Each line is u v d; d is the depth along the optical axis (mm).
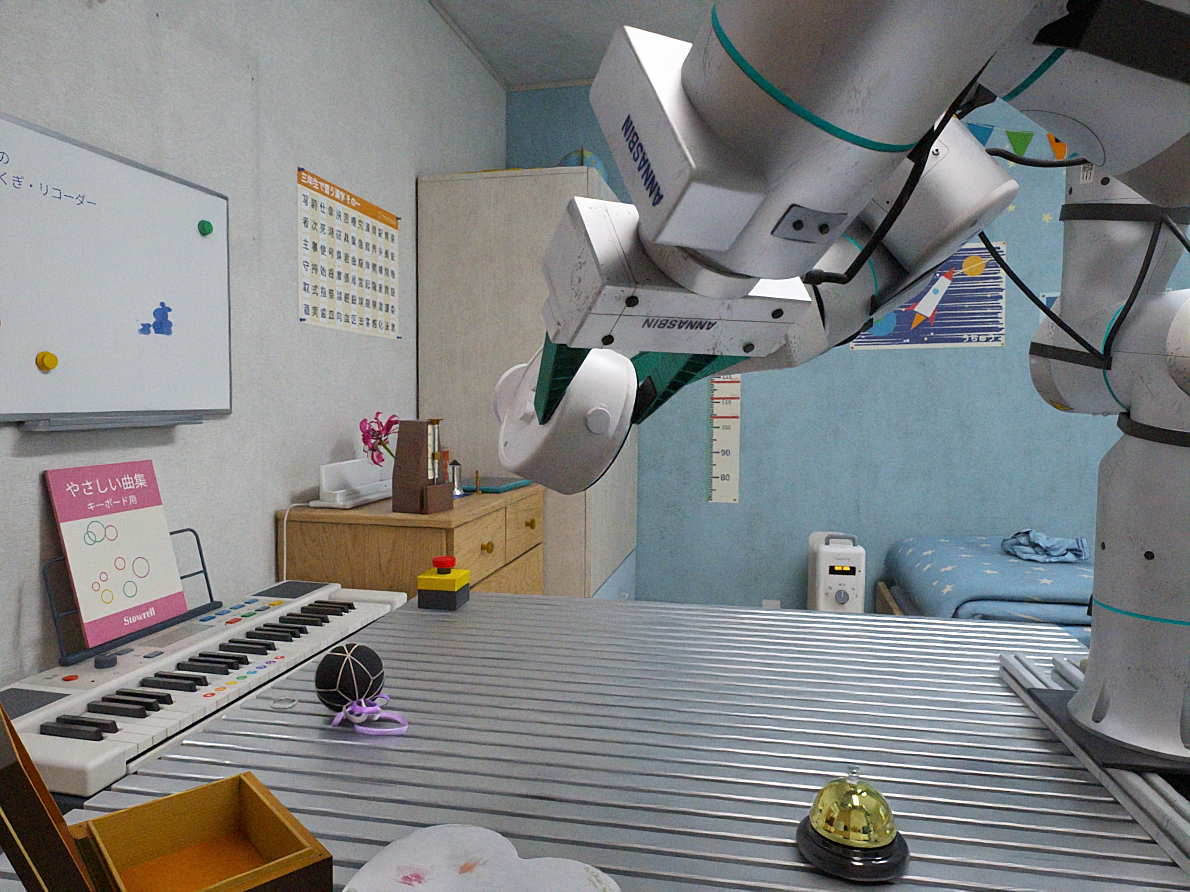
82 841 548
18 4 1157
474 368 2435
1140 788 664
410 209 2423
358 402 2138
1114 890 575
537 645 1130
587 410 464
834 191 304
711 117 301
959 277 2914
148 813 591
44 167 1181
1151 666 725
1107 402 786
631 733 836
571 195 2338
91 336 1269
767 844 640
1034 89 332
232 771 746
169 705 1075
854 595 2589
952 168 592
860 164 295
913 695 948
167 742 997
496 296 2407
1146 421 723
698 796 712
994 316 2894
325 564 1755
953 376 2937
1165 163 323
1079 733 758
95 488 1279
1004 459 2913
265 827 593
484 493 2108
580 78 3179
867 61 263
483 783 726
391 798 701
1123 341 745
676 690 967
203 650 1272
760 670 1031
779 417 3086
